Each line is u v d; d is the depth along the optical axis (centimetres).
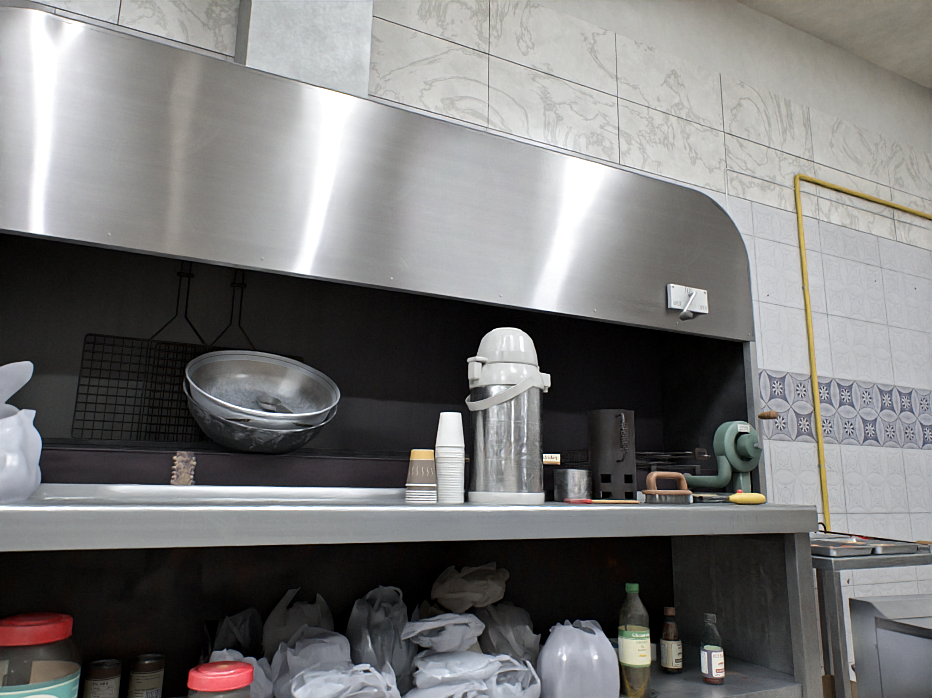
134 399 175.9
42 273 171.7
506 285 181.7
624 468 180.9
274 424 155.2
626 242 203.8
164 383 176.6
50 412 167.0
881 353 326.2
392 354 210.5
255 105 159.0
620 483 179.8
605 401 244.3
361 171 168.3
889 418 319.9
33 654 155.6
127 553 167.6
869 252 336.7
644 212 209.4
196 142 151.1
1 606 154.5
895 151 363.4
